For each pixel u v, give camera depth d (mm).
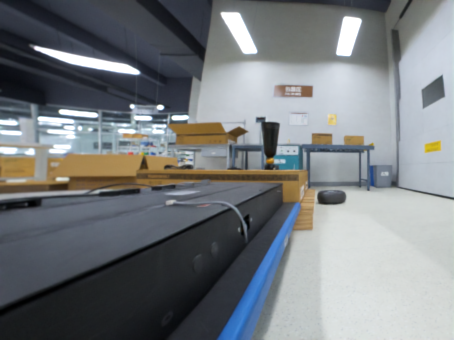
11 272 110
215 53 3834
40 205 278
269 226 548
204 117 3800
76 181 1264
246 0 3852
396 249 832
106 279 108
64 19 5429
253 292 230
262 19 4032
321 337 337
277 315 395
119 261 115
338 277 601
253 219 445
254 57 4007
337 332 353
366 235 1038
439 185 2414
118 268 113
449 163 2213
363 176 4411
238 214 313
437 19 2317
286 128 4133
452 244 839
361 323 382
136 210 227
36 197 331
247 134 3982
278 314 399
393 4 3963
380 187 3839
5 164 3970
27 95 7196
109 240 138
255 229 456
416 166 3034
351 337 339
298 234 1038
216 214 268
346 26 3113
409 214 1518
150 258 132
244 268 289
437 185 2458
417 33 3049
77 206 269
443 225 1163
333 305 452
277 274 598
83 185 1268
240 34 3075
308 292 507
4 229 186
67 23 5452
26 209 257
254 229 448
